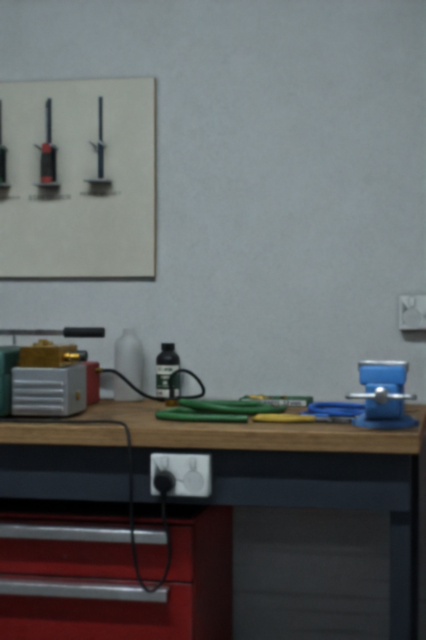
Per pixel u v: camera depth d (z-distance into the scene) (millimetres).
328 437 2465
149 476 2580
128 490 2590
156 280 3162
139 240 3150
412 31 3019
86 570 2665
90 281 3196
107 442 2554
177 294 3152
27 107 3197
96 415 2774
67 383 2684
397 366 2462
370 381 2468
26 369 2700
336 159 3064
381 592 3073
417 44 3017
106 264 3169
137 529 2626
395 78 3030
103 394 3198
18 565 2695
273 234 3100
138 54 3154
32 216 3203
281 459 2525
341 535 3088
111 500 2598
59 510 2714
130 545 2645
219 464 2551
